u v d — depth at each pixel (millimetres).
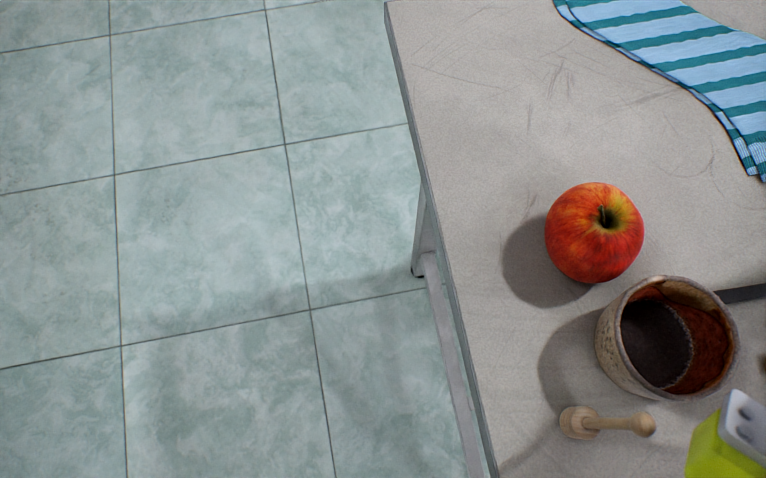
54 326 1140
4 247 1195
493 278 396
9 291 1163
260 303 1157
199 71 1340
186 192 1237
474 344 381
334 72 1340
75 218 1217
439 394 1099
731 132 432
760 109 436
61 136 1282
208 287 1168
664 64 449
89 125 1292
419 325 1144
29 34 1375
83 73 1338
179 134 1284
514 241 405
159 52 1358
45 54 1356
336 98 1316
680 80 446
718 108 439
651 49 454
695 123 437
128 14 1395
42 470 1051
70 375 1109
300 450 1065
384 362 1119
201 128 1289
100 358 1120
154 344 1129
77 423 1079
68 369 1112
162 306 1154
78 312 1150
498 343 381
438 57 456
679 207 414
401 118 1299
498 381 373
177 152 1269
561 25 467
